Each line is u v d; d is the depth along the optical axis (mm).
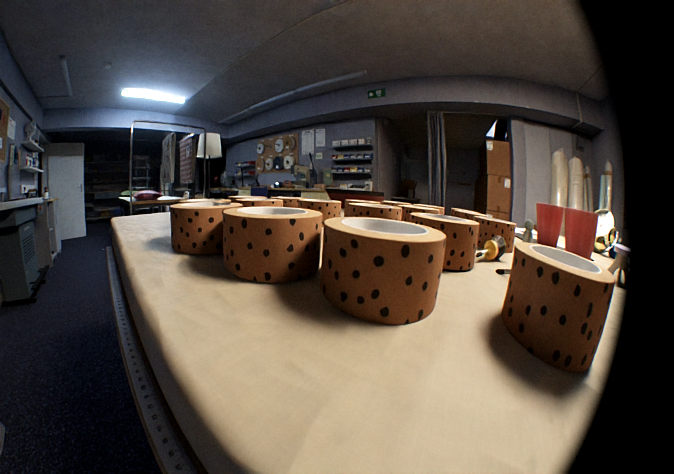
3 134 1036
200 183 8551
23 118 1546
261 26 1746
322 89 3129
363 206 351
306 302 158
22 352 685
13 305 1035
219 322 131
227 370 91
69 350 941
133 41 1662
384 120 3380
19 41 724
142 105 3491
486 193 1833
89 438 498
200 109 4138
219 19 1612
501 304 99
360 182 3342
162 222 499
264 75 2808
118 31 1425
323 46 1998
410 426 51
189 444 94
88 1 895
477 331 85
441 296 141
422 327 108
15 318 914
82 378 792
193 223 257
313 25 1670
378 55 1927
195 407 73
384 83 2454
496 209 1694
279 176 4726
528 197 1226
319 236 210
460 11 800
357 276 131
